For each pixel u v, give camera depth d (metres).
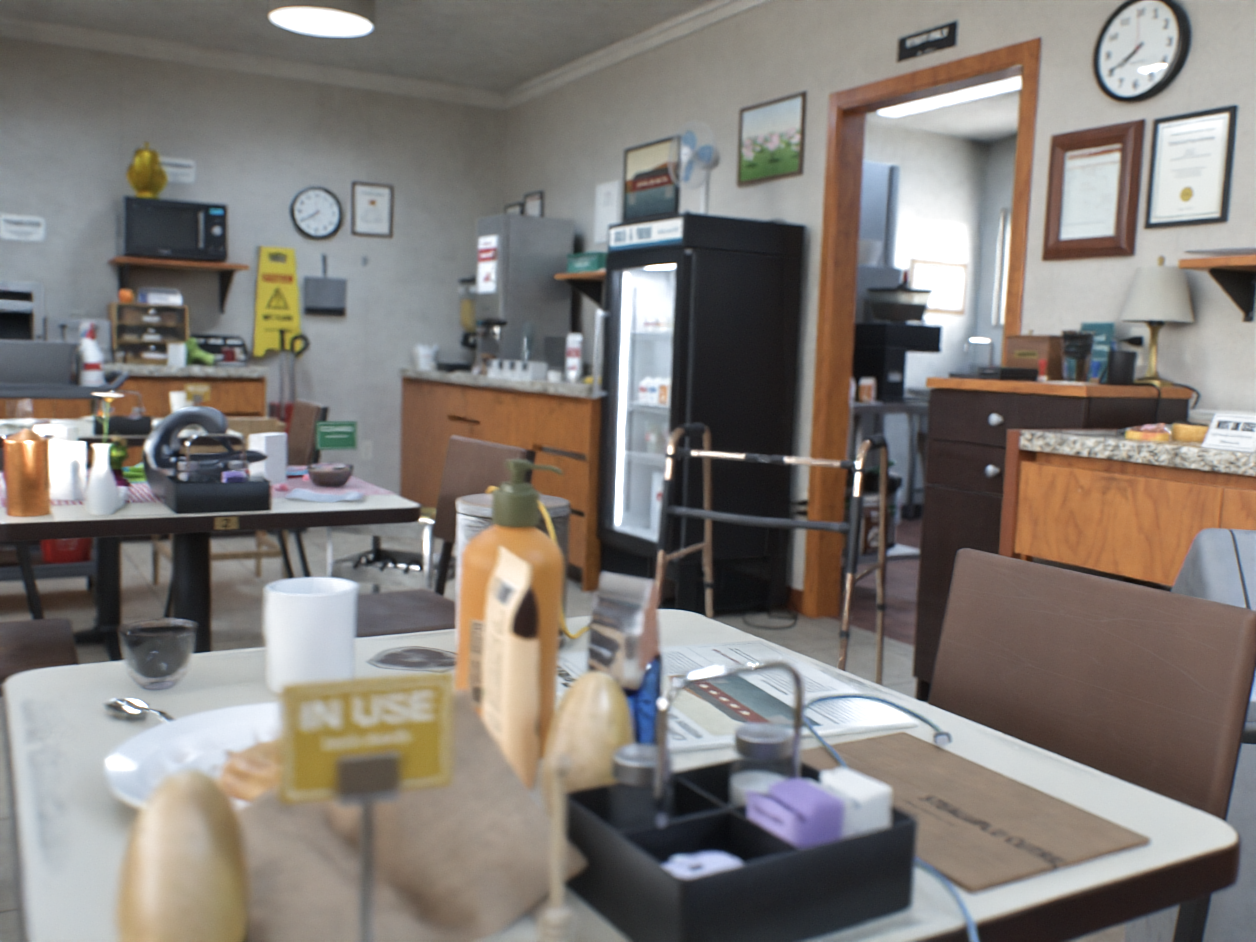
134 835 0.538
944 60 4.026
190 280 6.478
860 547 4.970
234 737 0.896
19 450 1.957
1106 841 0.769
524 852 0.643
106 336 5.937
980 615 1.371
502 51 6.193
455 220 7.209
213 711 0.915
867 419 5.595
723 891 0.594
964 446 3.391
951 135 7.555
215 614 4.431
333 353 6.922
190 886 0.523
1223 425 2.381
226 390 5.989
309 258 6.790
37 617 3.637
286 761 0.524
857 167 4.570
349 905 0.600
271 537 6.183
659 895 0.596
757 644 1.253
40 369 4.287
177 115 6.350
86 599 4.605
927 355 7.694
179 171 6.384
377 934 0.585
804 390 4.743
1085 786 0.880
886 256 5.556
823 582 4.721
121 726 0.939
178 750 0.857
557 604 0.890
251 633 4.166
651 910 0.603
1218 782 1.104
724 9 5.146
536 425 5.463
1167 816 0.827
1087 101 3.518
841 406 4.665
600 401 5.005
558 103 6.640
